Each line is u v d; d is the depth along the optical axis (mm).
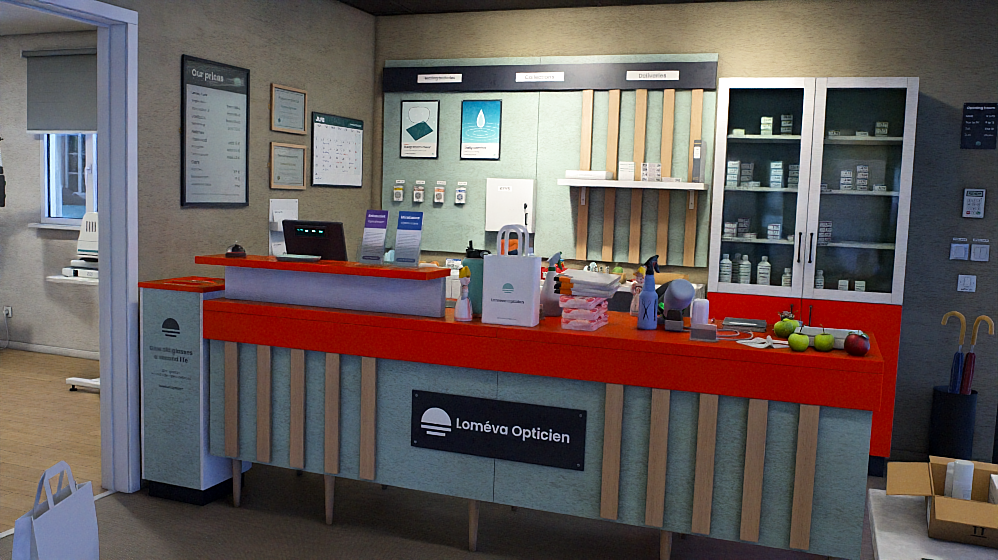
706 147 4955
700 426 2918
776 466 2860
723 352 2870
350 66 5389
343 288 3473
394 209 5676
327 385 3415
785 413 2837
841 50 4685
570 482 3116
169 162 3960
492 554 3343
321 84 5098
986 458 4592
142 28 3744
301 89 4909
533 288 3163
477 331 3171
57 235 6744
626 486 3045
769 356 2820
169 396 3718
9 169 6870
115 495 3813
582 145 5181
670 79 4964
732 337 3088
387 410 3353
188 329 3654
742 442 2893
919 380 4680
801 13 4740
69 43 6552
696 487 2939
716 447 2925
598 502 3085
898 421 4733
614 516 3048
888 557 1556
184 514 3627
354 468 3426
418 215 3326
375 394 3349
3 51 6797
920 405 4687
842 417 2776
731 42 4882
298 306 3504
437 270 3261
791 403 2828
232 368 3568
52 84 6540
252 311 3508
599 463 3073
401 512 3749
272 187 4688
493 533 3552
